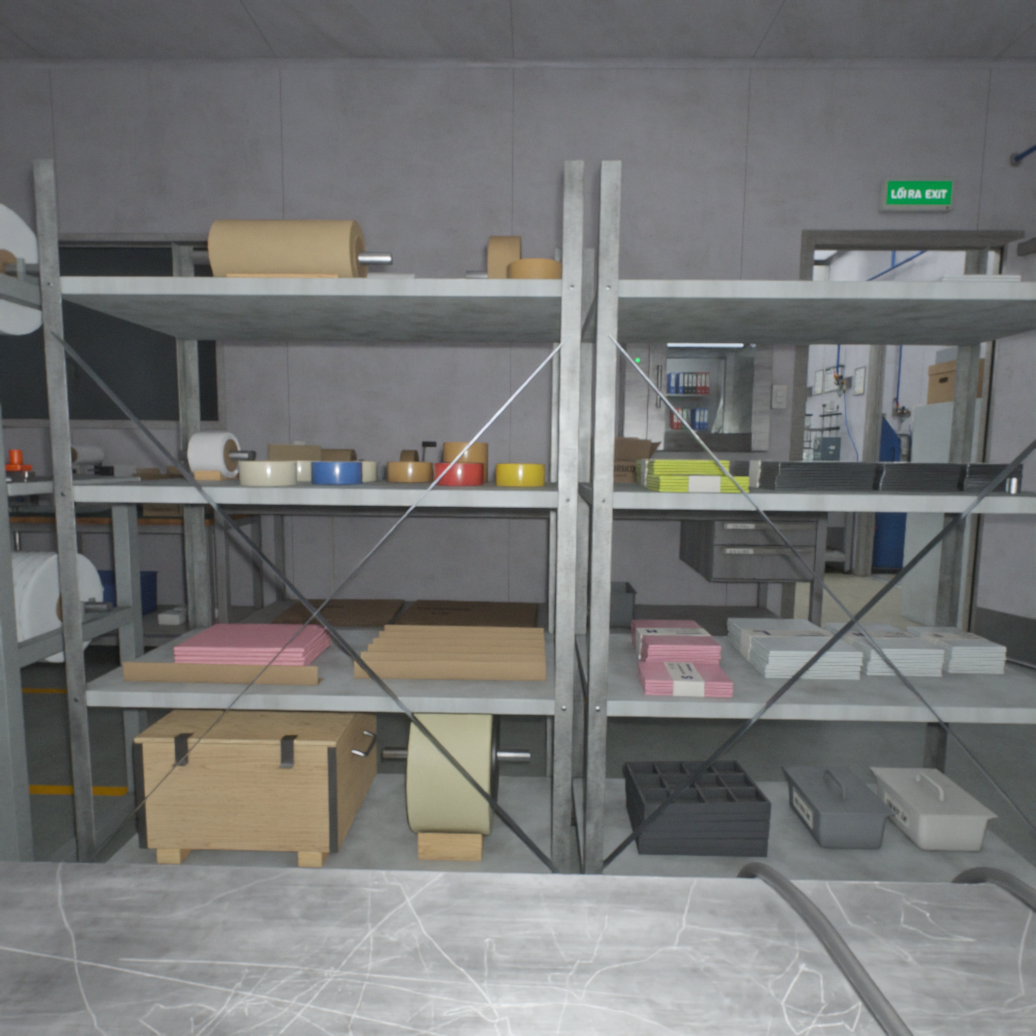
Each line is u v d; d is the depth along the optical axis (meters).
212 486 1.234
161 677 1.305
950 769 2.063
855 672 1.362
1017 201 3.157
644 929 0.251
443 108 3.166
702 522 2.862
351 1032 0.205
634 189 3.188
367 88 3.164
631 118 3.153
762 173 3.168
